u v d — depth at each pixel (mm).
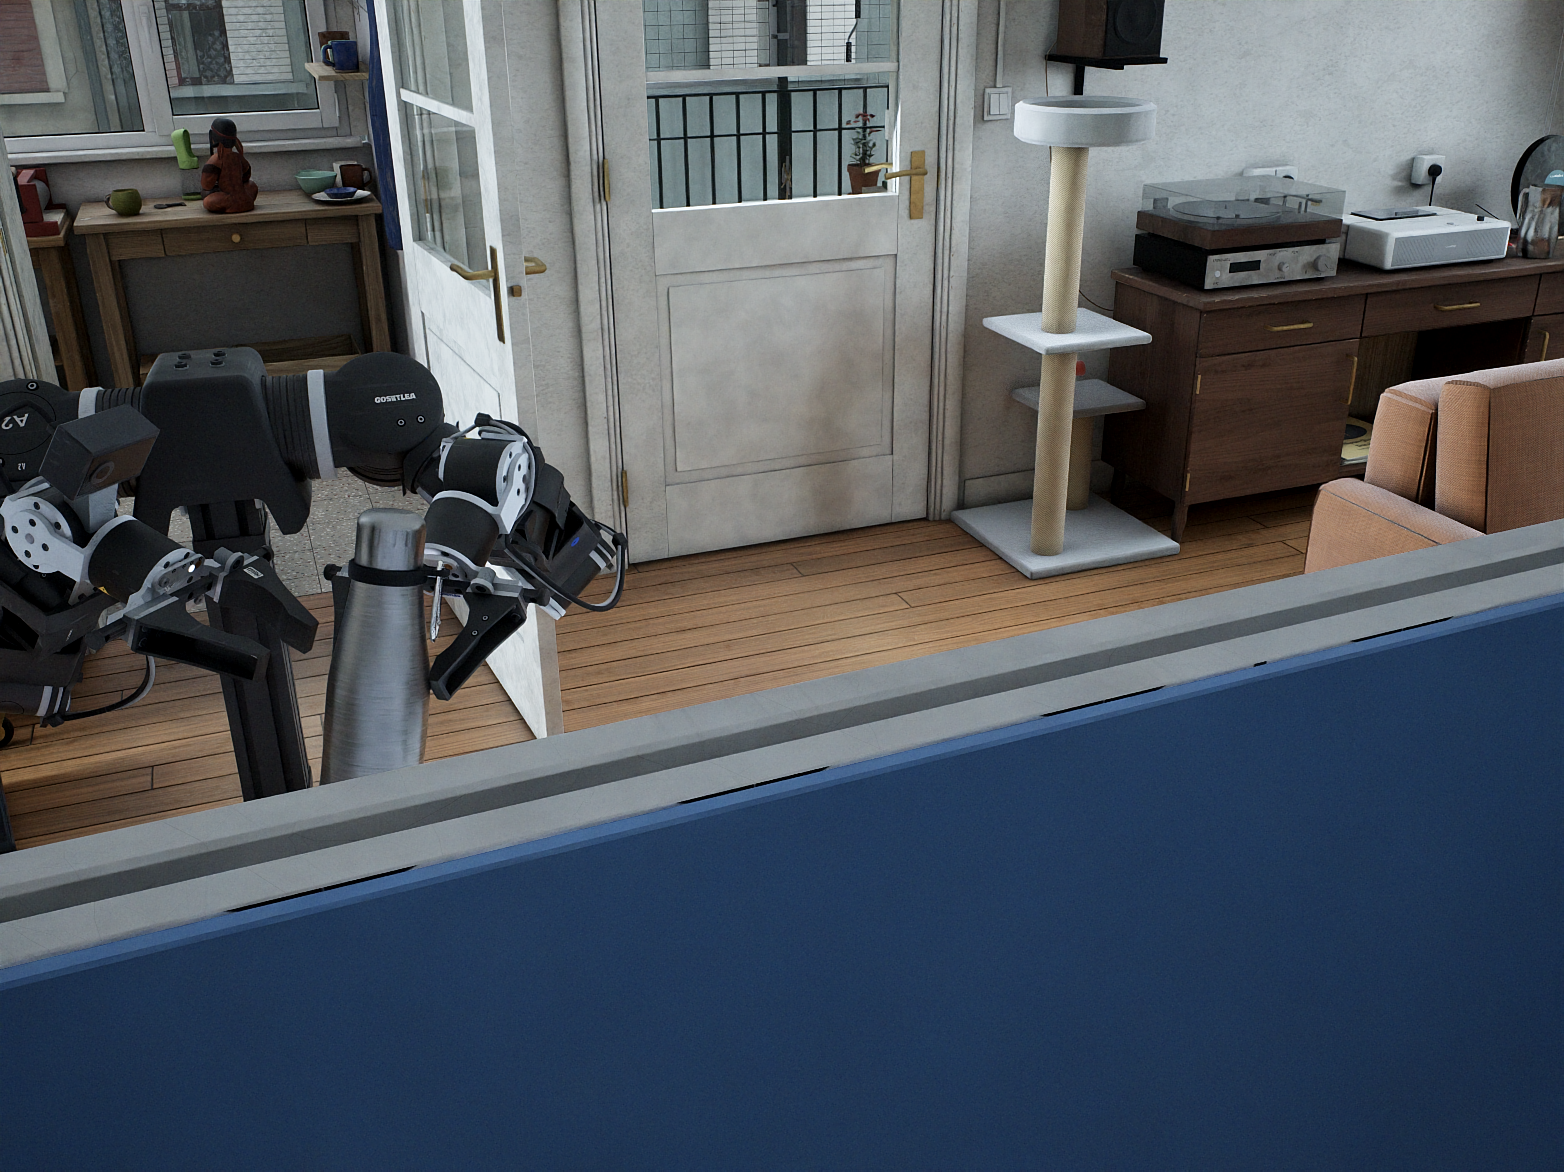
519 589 1039
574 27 3359
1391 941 414
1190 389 3852
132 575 1003
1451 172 4503
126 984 259
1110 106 3691
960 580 3862
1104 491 4466
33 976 252
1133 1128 397
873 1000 338
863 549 4064
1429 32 4274
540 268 2694
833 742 323
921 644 3512
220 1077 274
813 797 308
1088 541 4026
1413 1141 460
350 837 301
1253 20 4040
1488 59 4390
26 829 2806
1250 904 381
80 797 2911
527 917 289
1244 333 3817
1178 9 3941
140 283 5252
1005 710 336
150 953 259
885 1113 354
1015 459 4305
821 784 308
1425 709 381
